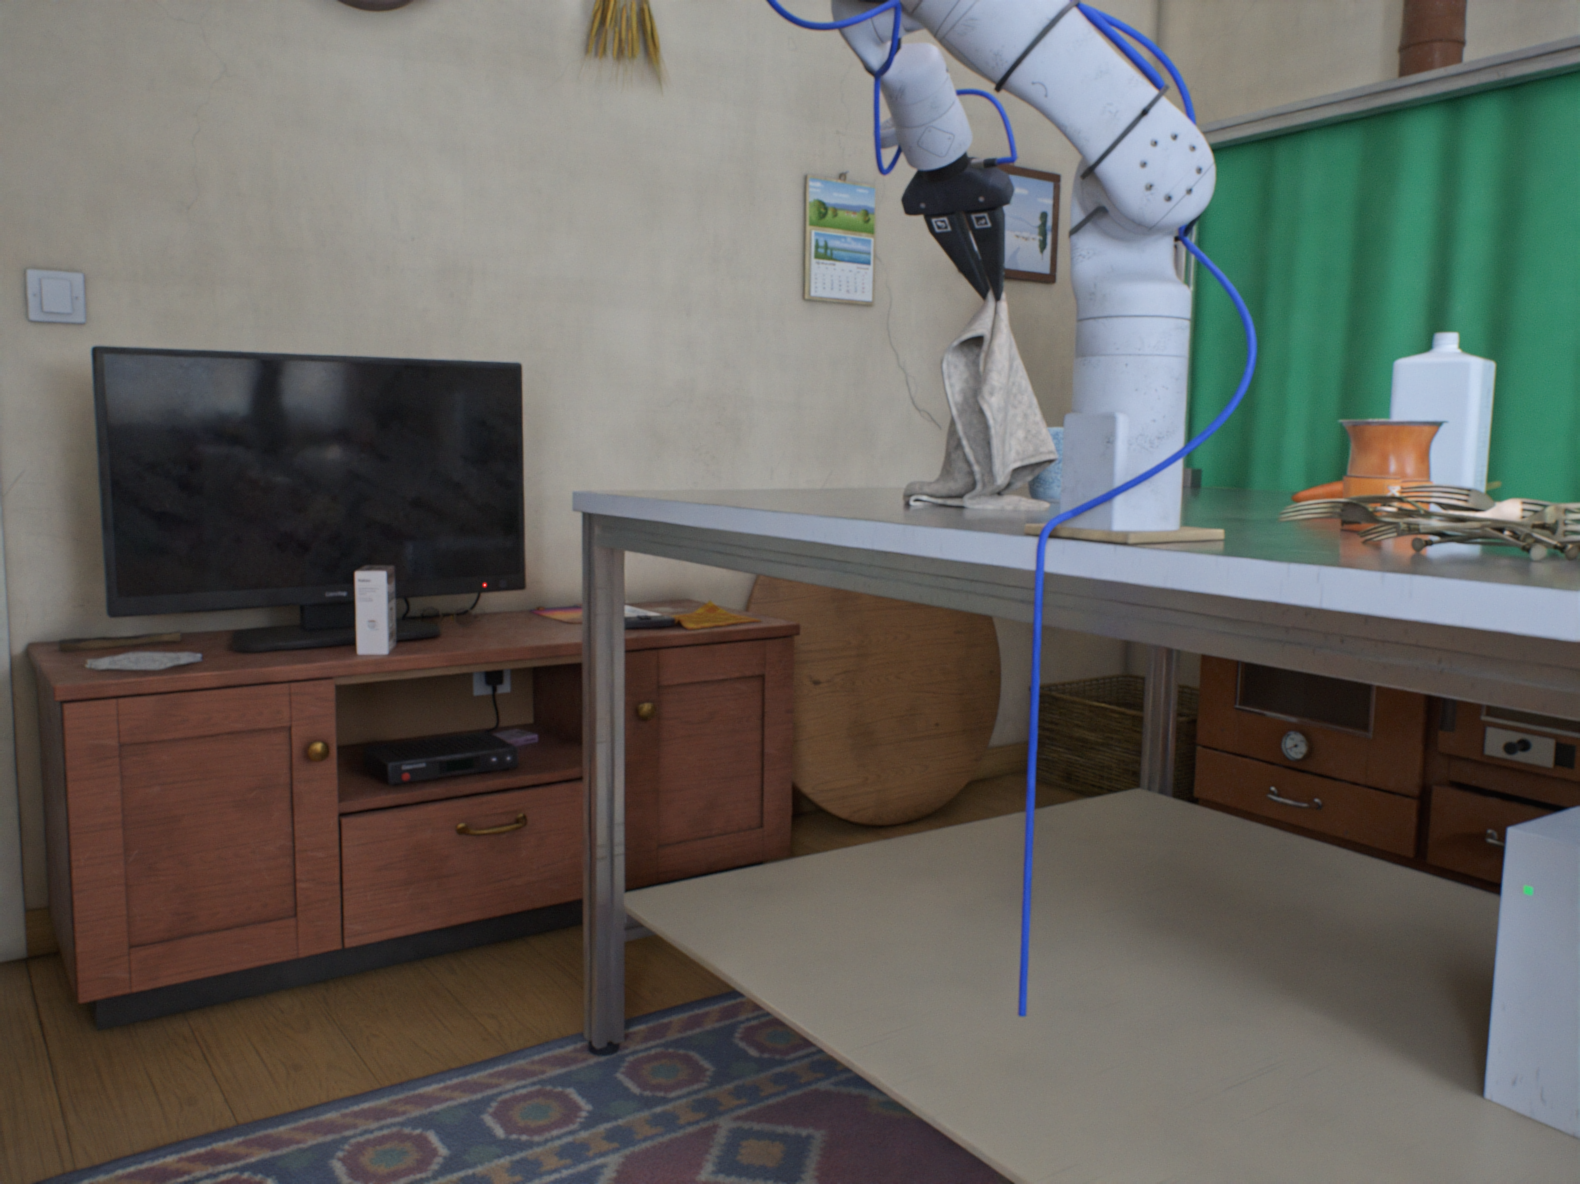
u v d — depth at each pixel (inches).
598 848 73.56
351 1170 63.28
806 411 121.39
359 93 95.11
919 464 130.12
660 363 111.93
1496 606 29.84
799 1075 73.39
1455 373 54.88
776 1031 78.86
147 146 87.55
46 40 83.58
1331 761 98.42
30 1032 77.58
